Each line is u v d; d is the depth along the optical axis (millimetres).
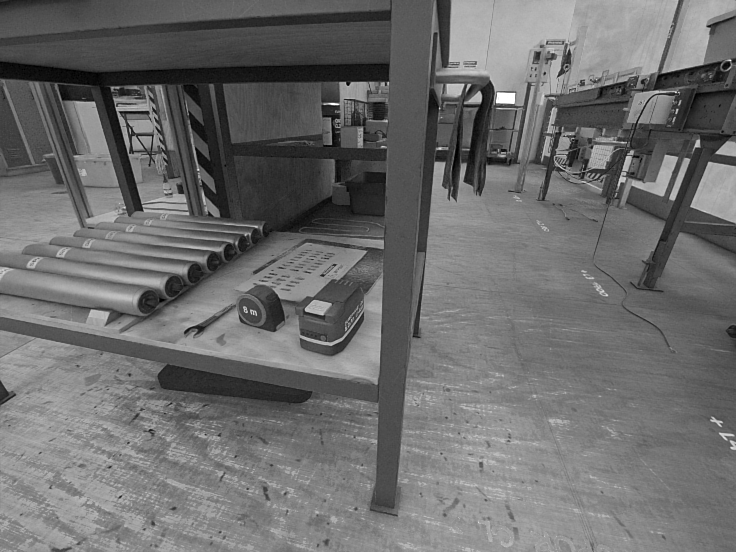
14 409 729
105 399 766
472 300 1229
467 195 2968
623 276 1443
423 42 270
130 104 3982
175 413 736
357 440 684
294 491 585
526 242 1833
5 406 735
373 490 590
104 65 765
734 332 949
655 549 503
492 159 5604
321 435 693
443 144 5670
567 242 1846
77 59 681
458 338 1013
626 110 1504
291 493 582
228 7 291
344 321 474
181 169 1070
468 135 5528
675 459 645
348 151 899
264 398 775
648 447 671
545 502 572
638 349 971
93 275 598
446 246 1752
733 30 1168
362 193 1635
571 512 556
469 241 1831
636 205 2692
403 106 293
